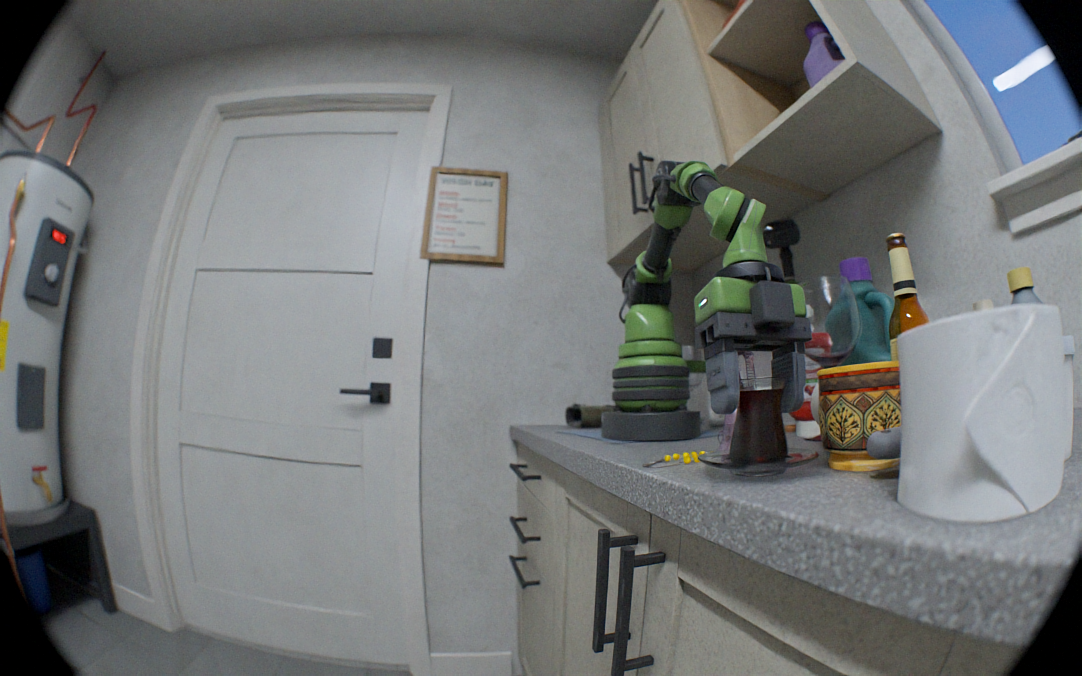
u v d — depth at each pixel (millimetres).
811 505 187
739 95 748
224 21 994
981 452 95
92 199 795
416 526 1047
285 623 944
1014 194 307
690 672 264
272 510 1030
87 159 916
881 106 441
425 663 959
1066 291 230
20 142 483
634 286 727
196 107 1088
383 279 1227
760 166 697
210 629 851
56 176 554
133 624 648
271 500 1035
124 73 980
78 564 628
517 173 1316
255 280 1138
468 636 1022
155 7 731
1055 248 244
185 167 1038
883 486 191
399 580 1072
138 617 703
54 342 659
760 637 202
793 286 321
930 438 130
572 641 579
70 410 791
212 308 1086
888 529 123
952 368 120
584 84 1455
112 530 768
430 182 1225
